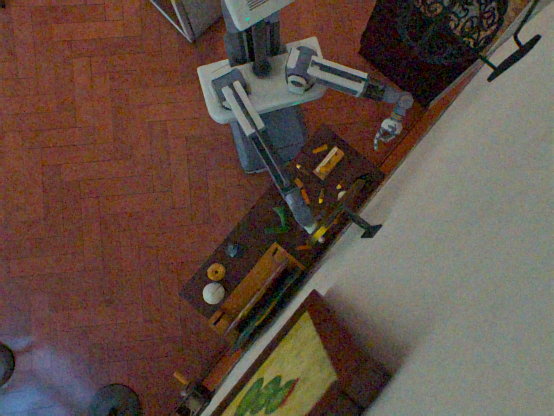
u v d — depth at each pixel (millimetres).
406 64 2747
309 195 2182
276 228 2101
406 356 535
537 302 389
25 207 2946
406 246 900
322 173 2146
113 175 2972
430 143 1686
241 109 1804
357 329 781
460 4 1543
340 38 3068
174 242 2948
